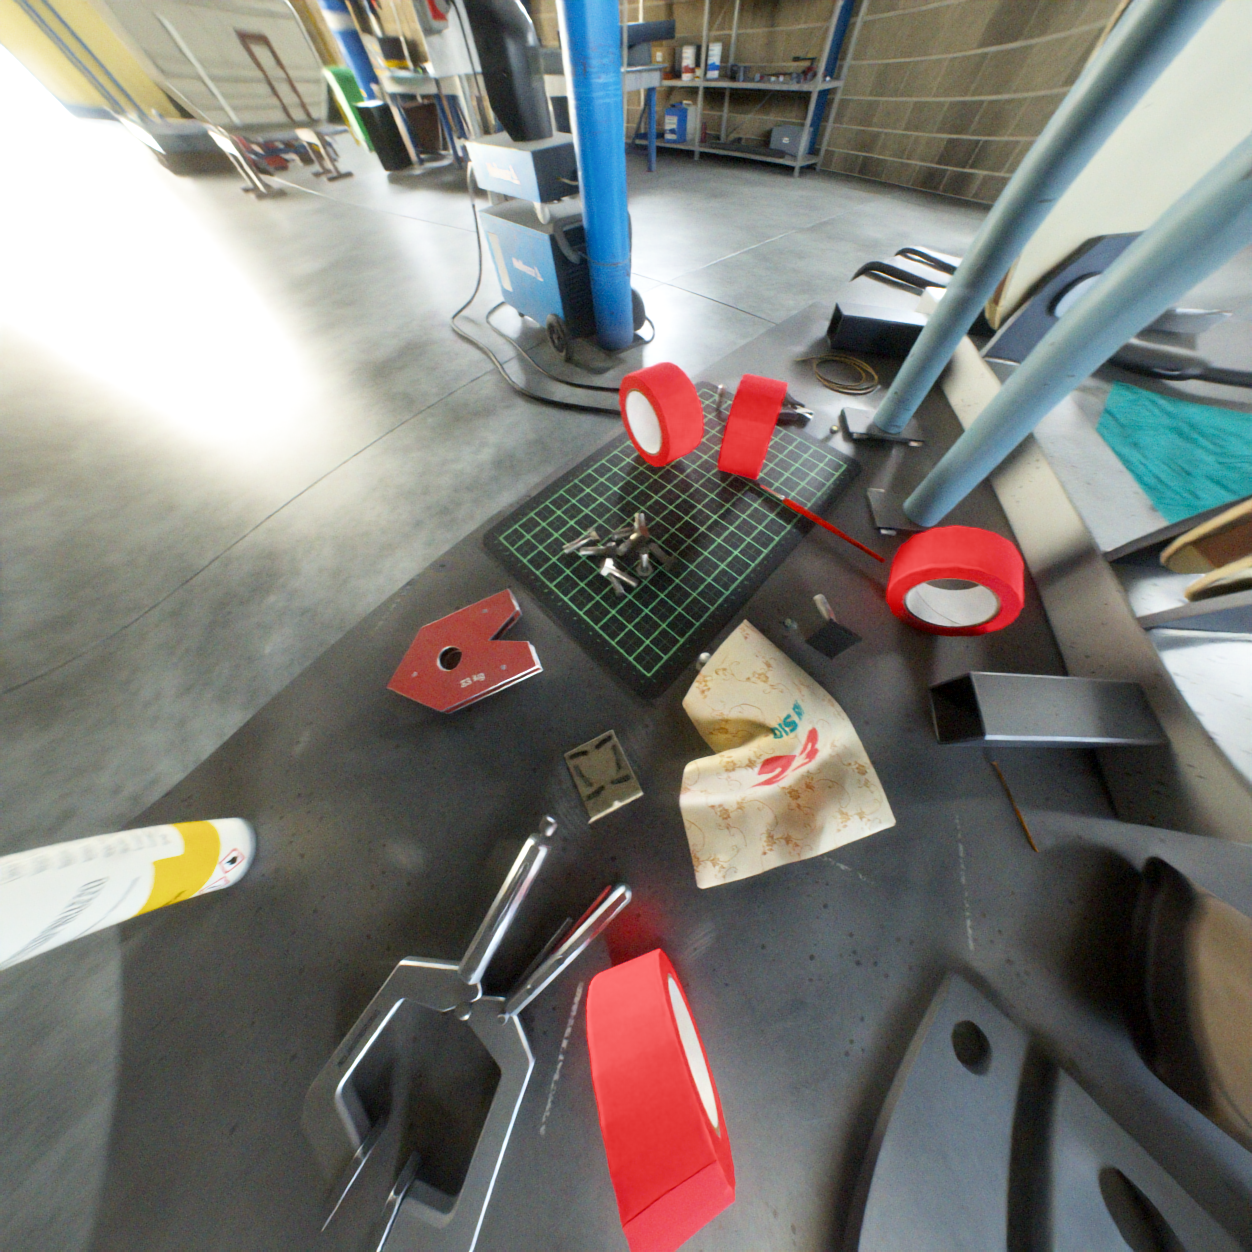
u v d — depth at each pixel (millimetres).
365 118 4758
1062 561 339
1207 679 241
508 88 1162
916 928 245
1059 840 263
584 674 350
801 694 289
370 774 313
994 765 295
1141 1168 187
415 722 334
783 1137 196
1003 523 414
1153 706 251
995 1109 193
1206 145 294
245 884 269
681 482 449
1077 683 265
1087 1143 189
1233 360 571
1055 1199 182
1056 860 256
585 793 302
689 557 400
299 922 257
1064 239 338
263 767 315
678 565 388
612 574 371
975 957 232
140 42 4036
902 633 355
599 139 1056
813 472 451
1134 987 216
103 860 195
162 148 5643
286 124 4797
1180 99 278
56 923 181
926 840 273
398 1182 185
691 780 270
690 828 280
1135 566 291
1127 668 271
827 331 607
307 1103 197
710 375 554
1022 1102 199
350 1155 188
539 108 1223
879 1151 188
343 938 253
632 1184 127
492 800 303
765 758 256
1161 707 246
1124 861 252
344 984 238
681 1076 145
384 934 255
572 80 952
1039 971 225
